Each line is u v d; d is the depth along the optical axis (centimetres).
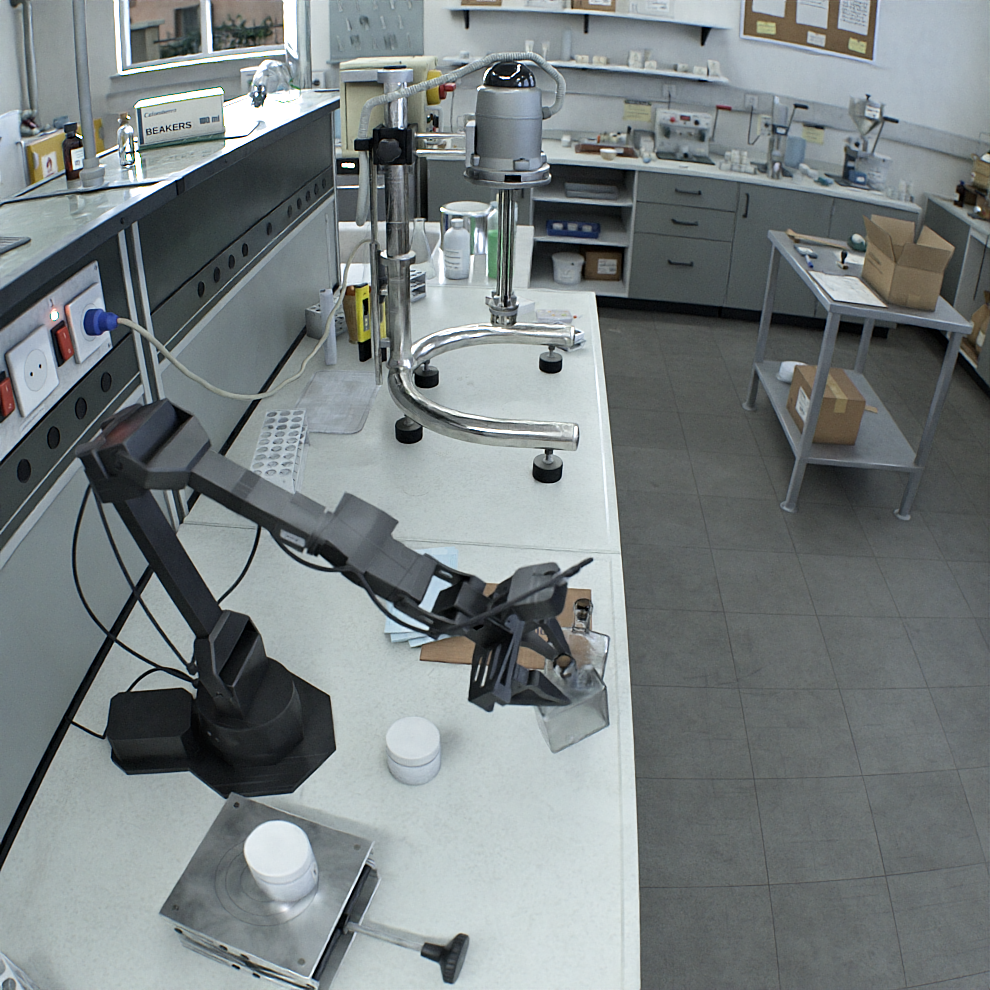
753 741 204.2
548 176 134.9
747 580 260.3
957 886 158.4
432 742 89.8
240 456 150.3
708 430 342.7
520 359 186.6
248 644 90.2
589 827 86.3
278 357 180.5
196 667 83.3
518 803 89.2
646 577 261.6
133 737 87.7
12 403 78.1
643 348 412.3
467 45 432.2
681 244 423.6
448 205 252.5
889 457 282.7
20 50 419.2
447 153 134.4
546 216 474.1
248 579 121.0
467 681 105.2
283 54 431.7
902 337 452.2
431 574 75.6
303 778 90.3
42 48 432.6
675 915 161.9
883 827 176.9
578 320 207.6
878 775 191.2
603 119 452.8
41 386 83.9
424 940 74.1
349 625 113.5
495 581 122.0
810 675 223.7
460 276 231.7
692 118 418.4
